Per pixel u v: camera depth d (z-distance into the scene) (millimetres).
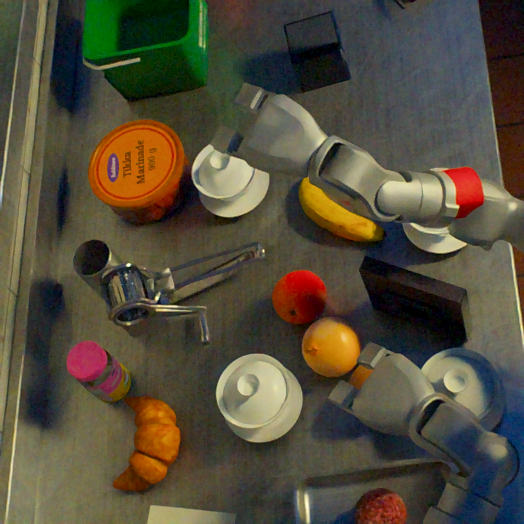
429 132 1471
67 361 1329
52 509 1362
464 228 1170
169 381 1401
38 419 1407
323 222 1419
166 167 1478
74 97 1673
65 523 1349
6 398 1367
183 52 1515
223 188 1438
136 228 1527
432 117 1481
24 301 1424
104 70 1556
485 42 2597
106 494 1352
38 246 1475
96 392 1361
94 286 1434
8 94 870
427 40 1543
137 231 1524
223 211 1486
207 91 1608
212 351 1405
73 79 1691
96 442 1389
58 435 1408
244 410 1278
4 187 832
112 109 1641
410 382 1093
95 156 1520
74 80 1689
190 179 1527
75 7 1736
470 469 1029
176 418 1374
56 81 1615
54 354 1467
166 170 1475
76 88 1680
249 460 1322
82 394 1427
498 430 1258
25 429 1365
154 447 1310
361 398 1118
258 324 1405
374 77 1538
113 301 1390
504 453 1027
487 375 1226
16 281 1439
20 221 1475
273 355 1379
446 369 1231
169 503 1324
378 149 1480
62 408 1425
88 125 1639
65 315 1491
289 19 1630
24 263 1453
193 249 1485
